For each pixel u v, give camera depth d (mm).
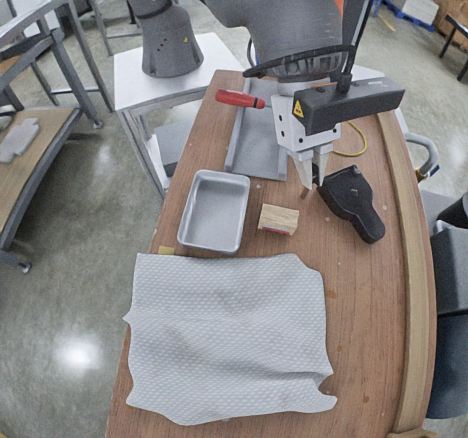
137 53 854
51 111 1398
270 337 260
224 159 425
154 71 752
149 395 233
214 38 896
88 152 1486
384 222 367
